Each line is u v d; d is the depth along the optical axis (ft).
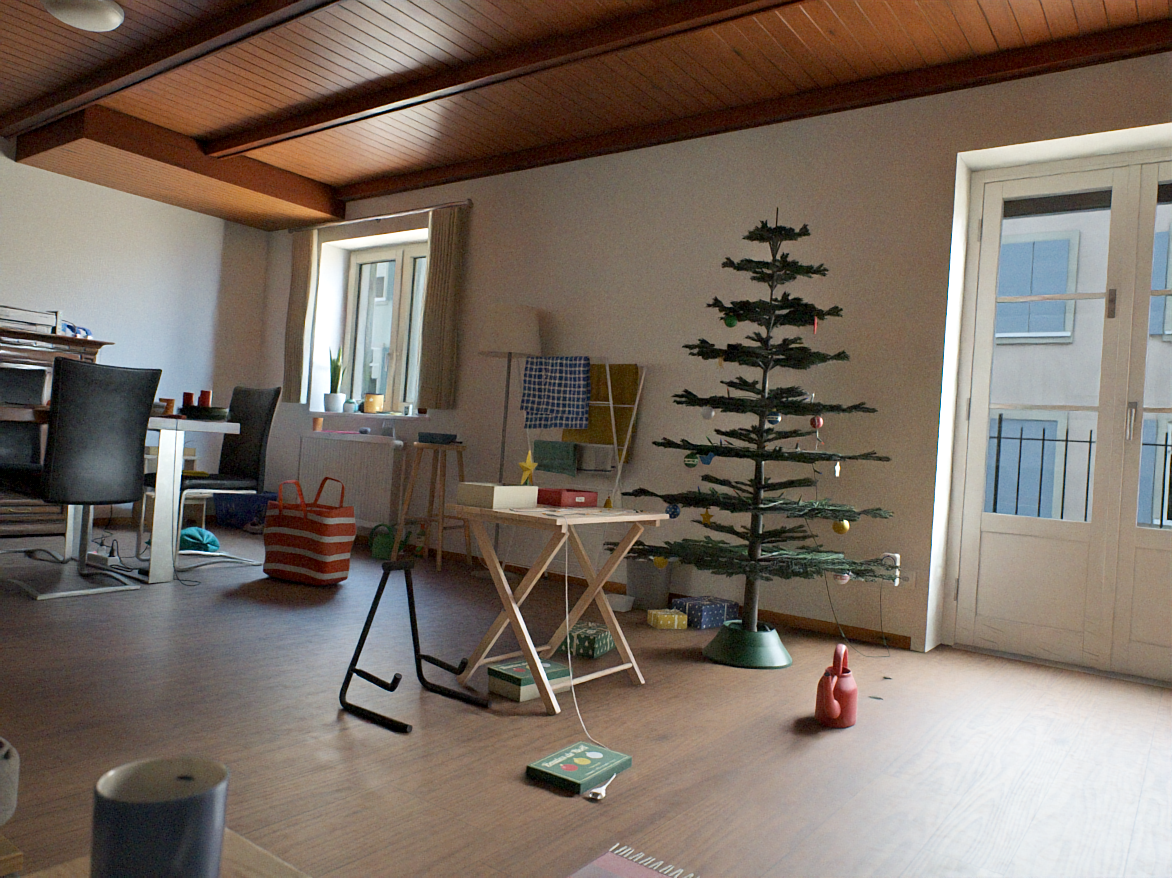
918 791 6.561
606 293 15.121
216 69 13.416
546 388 14.022
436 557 17.286
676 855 5.239
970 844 5.688
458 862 4.963
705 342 9.911
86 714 6.958
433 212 17.500
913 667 10.665
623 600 12.917
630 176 14.941
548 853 5.149
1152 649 10.780
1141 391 10.993
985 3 9.994
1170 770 7.461
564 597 13.844
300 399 19.845
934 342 11.728
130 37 12.493
